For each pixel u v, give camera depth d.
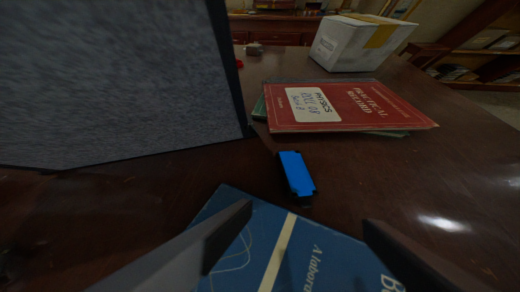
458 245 0.112
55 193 0.140
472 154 0.173
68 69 0.063
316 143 0.185
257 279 0.090
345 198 0.137
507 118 1.455
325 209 0.130
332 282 0.089
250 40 1.260
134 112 0.097
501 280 0.099
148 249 0.110
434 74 1.704
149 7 0.050
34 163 0.129
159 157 0.170
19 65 0.057
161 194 0.140
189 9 0.053
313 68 0.356
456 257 0.107
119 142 0.128
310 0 1.326
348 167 0.161
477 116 0.224
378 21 0.258
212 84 0.090
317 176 0.153
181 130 0.134
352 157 0.170
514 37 1.311
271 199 0.136
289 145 0.183
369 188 0.144
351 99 0.216
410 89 0.283
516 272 0.102
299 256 0.098
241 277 0.091
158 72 0.074
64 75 0.065
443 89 0.283
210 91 0.095
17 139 0.096
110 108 0.089
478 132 0.199
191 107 0.106
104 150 0.136
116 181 0.149
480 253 0.109
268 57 0.412
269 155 0.172
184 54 0.068
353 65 0.319
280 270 0.093
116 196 0.138
